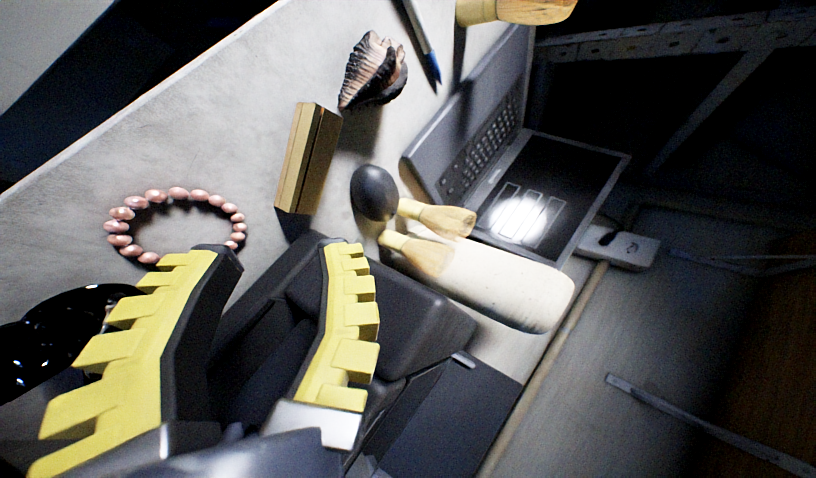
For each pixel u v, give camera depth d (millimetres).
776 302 378
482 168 453
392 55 166
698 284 454
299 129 171
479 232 451
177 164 141
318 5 154
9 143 459
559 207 441
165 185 141
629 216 540
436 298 145
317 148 176
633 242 497
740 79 344
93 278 137
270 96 159
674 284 466
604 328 467
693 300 445
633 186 593
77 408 50
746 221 471
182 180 146
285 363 154
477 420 345
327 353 66
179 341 66
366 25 183
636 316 460
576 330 480
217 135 148
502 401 351
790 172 499
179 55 571
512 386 357
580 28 467
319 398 57
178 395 57
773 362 332
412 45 223
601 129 713
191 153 143
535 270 296
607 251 502
